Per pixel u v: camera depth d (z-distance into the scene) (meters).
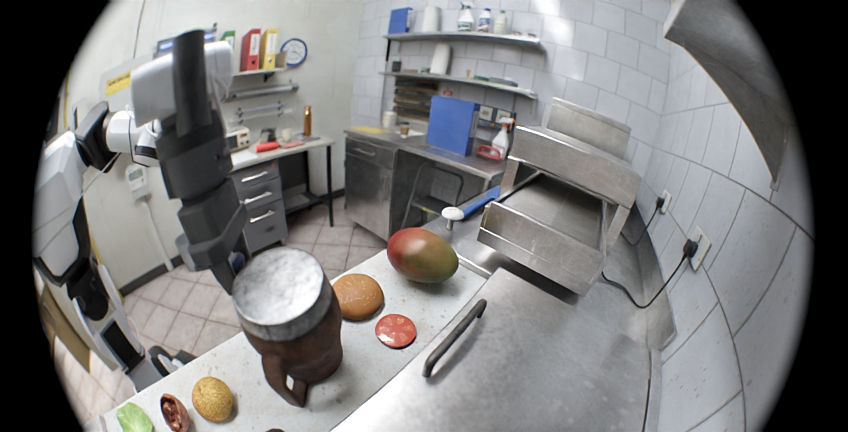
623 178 0.433
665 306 0.382
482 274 0.576
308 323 0.217
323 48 1.685
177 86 0.104
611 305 0.500
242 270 0.230
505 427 0.239
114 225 0.772
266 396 0.258
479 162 1.334
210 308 1.220
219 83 0.146
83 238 0.145
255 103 1.500
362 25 1.781
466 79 1.314
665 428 0.168
